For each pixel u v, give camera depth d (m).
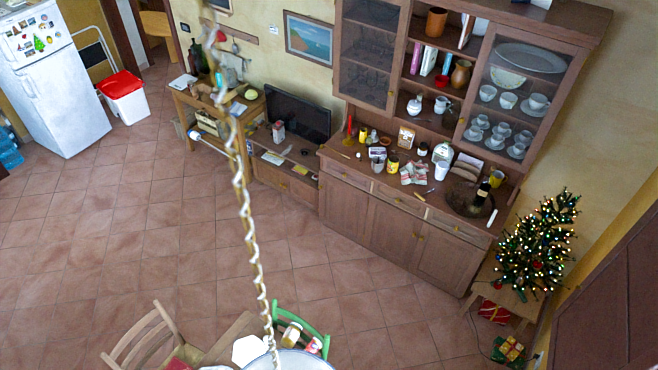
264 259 3.389
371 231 3.191
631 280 1.381
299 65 3.224
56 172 4.059
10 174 4.035
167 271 3.301
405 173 2.800
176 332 2.341
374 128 3.148
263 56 3.398
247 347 2.123
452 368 2.797
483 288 2.774
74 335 2.926
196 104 3.643
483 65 2.029
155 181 3.986
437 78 2.357
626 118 2.092
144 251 3.430
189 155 4.244
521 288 2.521
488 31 1.915
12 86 3.655
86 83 3.998
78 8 4.233
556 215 2.237
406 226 2.907
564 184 2.526
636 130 2.098
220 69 0.343
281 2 2.943
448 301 3.142
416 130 2.931
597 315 1.542
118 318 3.021
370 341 2.925
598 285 1.634
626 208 2.331
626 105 2.055
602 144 2.244
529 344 2.912
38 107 3.679
